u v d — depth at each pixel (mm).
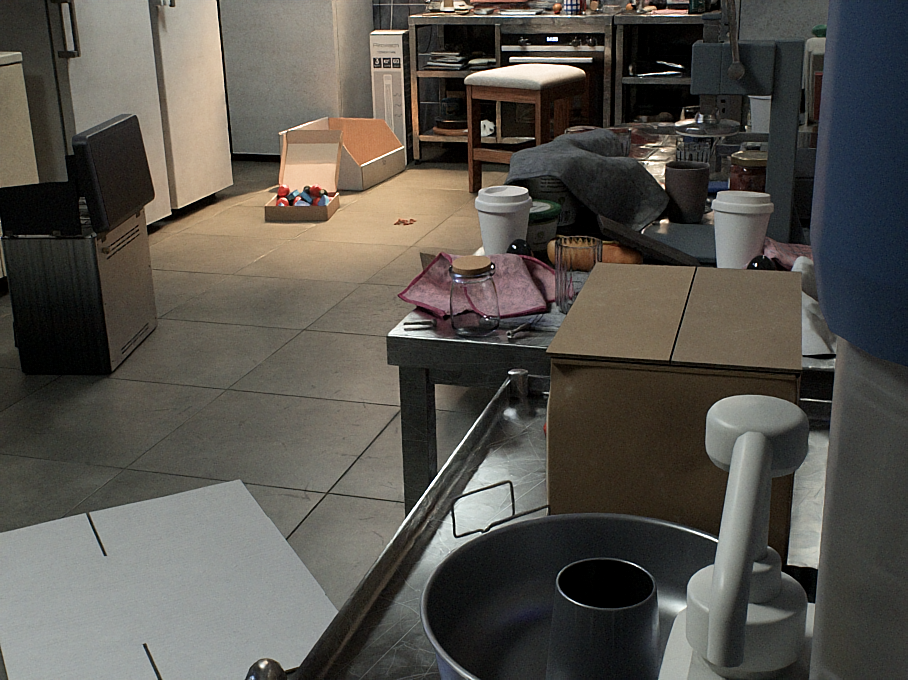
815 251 78
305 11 7032
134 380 3916
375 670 945
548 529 1022
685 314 1134
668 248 1876
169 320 4500
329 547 2833
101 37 5240
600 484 1072
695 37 7087
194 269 5161
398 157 6974
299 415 3598
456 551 972
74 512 3040
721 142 2613
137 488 3159
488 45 7472
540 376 1479
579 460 1070
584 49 6720
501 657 957
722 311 1140
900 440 74
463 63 7096
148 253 4324
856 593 80
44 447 3426
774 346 1046
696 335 1077
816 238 77
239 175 7072
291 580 2684
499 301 1695
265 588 2655
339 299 4695
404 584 1066
